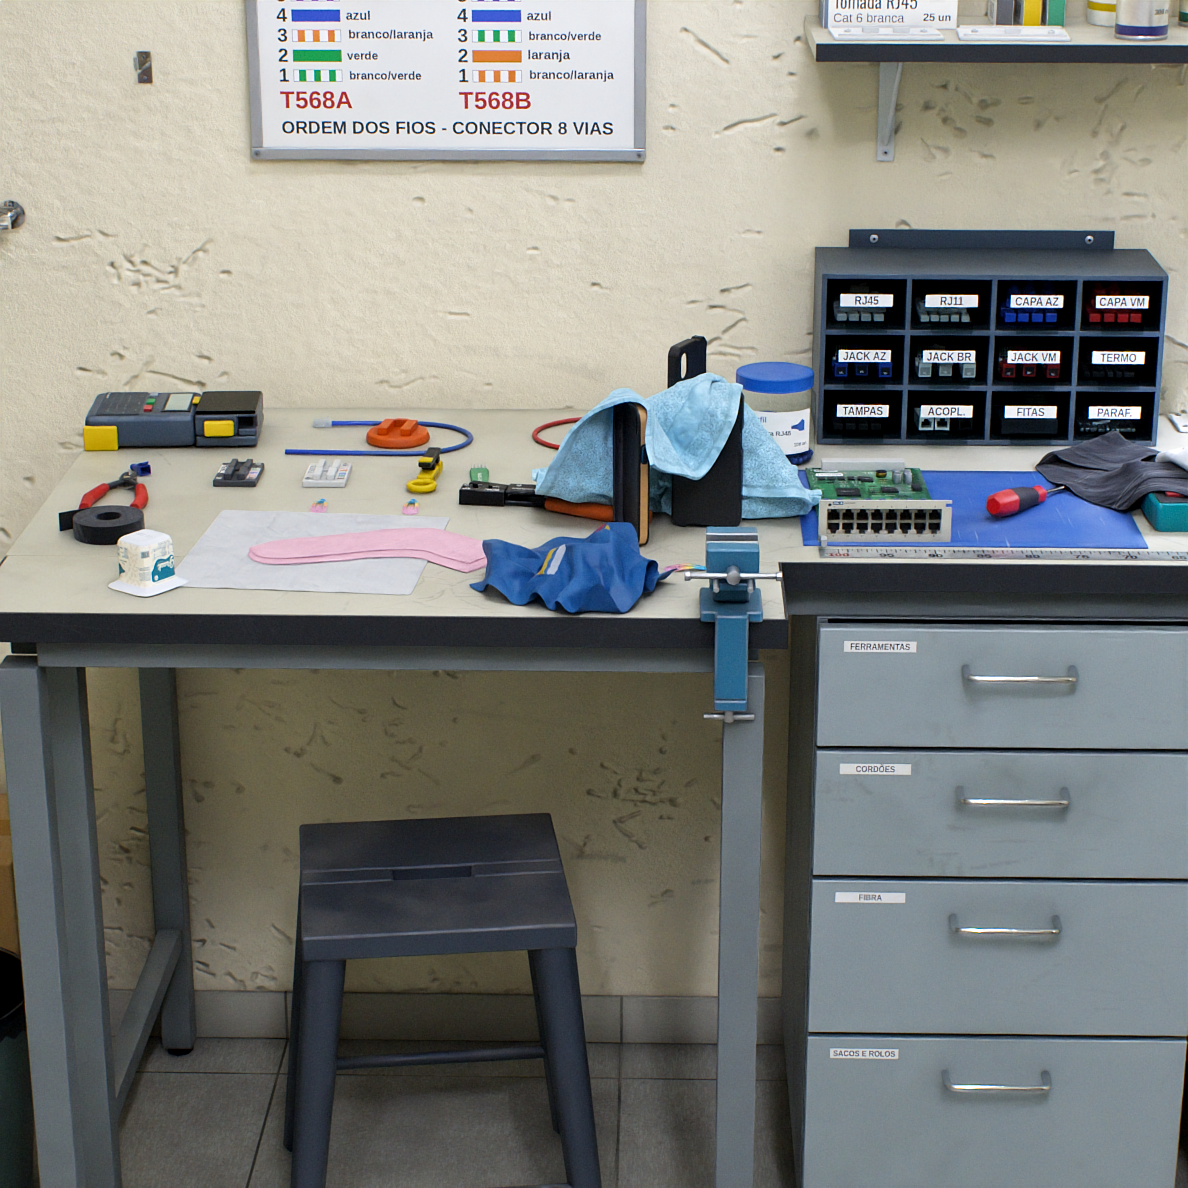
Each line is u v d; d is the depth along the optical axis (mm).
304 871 2985
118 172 3147
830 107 3099
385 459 3026
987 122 3100
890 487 2896
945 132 3105
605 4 3054
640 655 2573
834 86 3090
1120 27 2859
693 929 3466
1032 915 2815
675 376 2905
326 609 2546
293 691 3367
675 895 3450
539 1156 3251
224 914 3476
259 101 3100
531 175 3135
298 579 2627
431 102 3098
